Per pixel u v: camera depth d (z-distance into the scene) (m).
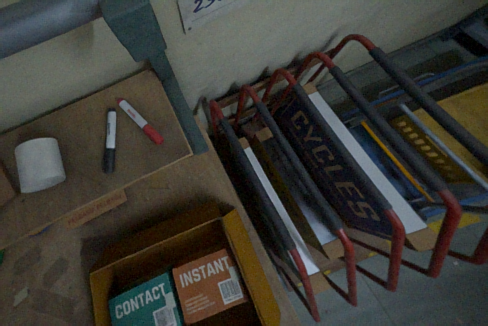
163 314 0.628
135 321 0.632
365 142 1.327
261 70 0.917
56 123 0.533
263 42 0.721
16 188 0.495
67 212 0.469
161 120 0.501
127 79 0.543
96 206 0.787
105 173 0.482
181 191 0.795
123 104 0.506
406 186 1.245
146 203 0.800
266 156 1.174
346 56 1.234
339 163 1.094
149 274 0.720
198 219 0.658
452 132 0.690
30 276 0.785
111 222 0.797
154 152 0.481
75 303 0.744
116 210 0.807
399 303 1.275
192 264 0.650
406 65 1.619
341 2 0.709
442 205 1.080
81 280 0.759
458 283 1.278
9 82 0.451
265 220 1.244
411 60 1.625
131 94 0.530
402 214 0.947
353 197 1.128
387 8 0.897
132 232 0.779
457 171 1.161
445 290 1.275
